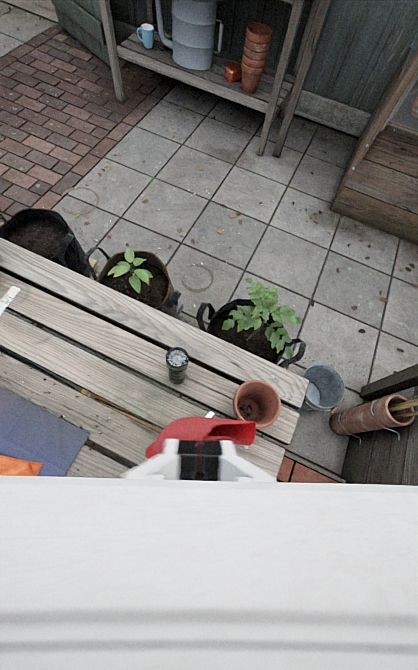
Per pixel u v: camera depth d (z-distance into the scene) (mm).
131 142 1980
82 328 543
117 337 542
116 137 1987
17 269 581
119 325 567
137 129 2042
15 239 1172
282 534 64
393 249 1795
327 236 1786
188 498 75
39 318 543
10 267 582
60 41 2394
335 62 1945
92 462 454
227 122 2171
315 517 70
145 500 73
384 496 79
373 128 1370
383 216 1769
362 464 1116
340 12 1765
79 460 453
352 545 62
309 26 1799
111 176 1830
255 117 2228
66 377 503
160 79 2317
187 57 1891
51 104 2064
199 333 560
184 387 515
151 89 2250
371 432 1154
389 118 1314
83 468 449
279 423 504
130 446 468
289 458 1174
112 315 559
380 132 1435
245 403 507
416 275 1725
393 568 57
